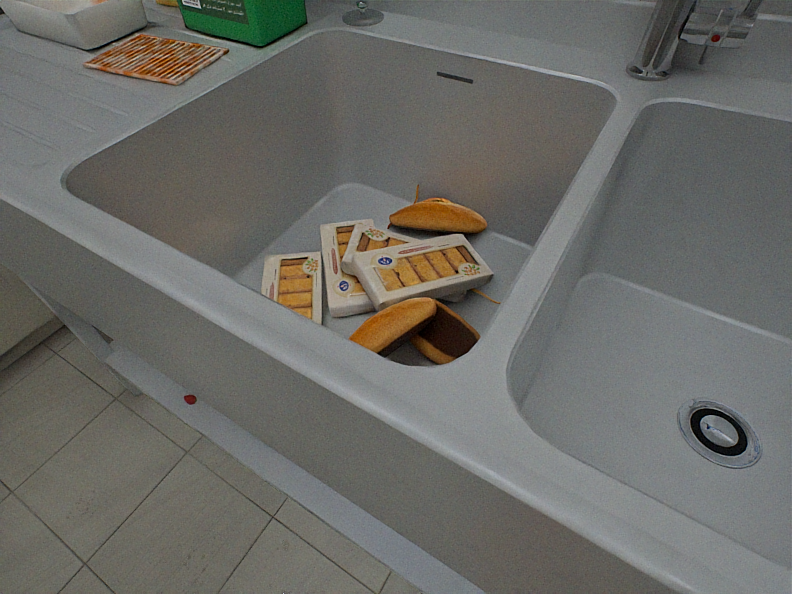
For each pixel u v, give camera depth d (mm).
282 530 1058
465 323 597
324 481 534
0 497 1130
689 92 529
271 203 755
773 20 505
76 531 1071
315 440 424
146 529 1069
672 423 560
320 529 1058
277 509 1090
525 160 676
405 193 850
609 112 549
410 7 707
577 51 614
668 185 588
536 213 724
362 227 722
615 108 517
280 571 1004
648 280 691
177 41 680
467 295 706
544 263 356
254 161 687
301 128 749
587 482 247
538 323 380
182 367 541
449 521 365
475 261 701
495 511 276
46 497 1125
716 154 538
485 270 665
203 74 617
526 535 292
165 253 376
